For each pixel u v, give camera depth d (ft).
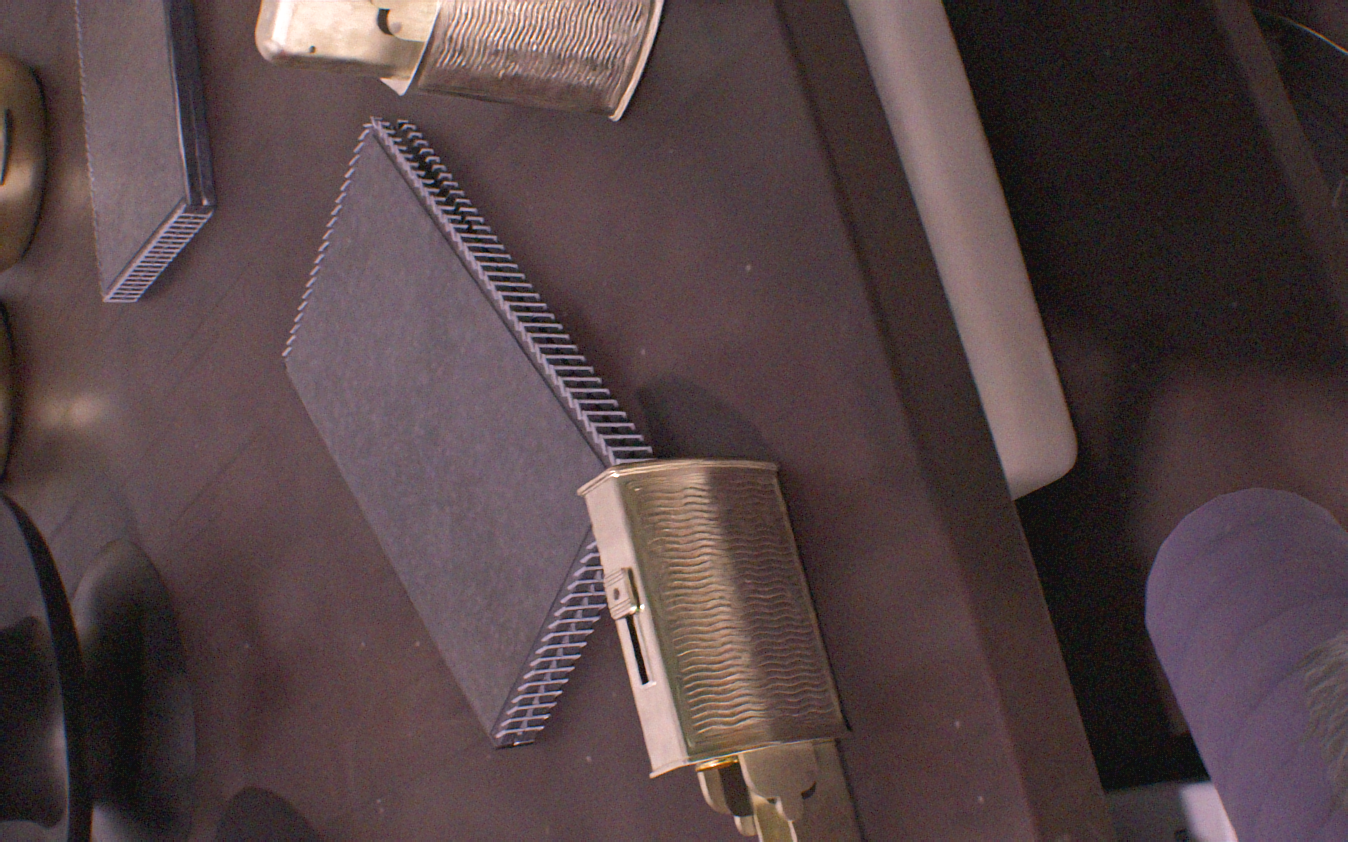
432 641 1.209
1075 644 1.351
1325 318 1.174
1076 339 1.350
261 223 1.422
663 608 0.844
